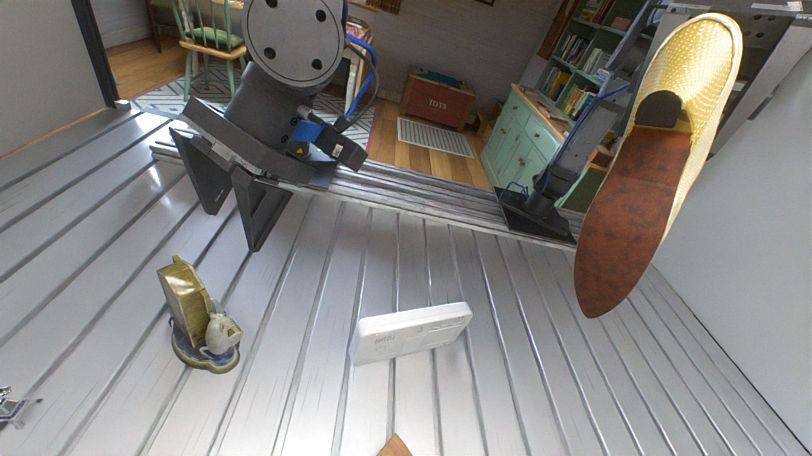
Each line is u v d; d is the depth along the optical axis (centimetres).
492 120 368.5
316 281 49.7
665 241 83.4
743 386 59.7
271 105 25.8
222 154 24.5
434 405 41.7
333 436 34.9
